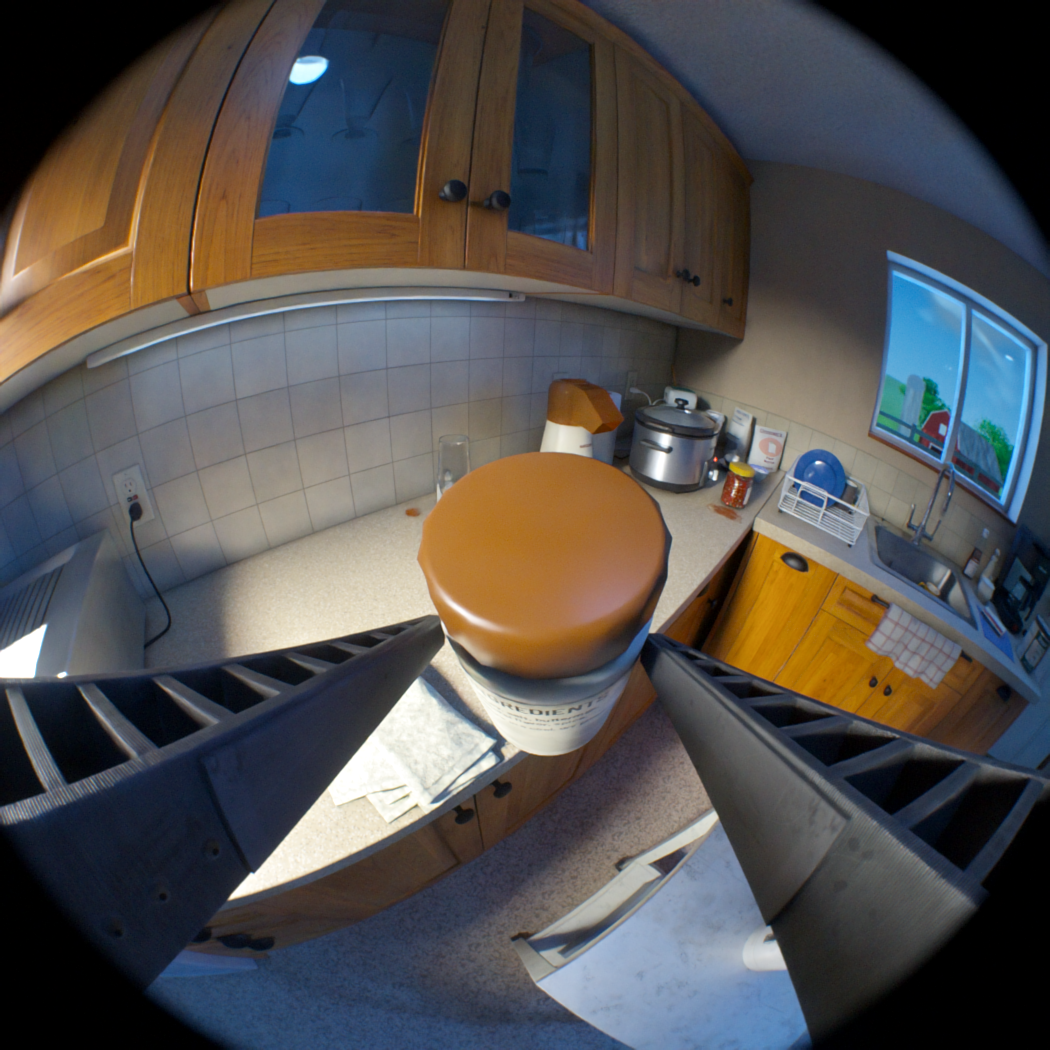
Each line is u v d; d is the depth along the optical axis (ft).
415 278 1.612
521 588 0.206
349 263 1.069
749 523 2.919
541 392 3.488
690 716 0.177
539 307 3.020
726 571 3.754
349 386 2.249
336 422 2.294
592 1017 0.368
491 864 2.710
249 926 0.721
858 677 2.492
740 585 3.462
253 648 1.524
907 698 1.955
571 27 0.665
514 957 1.709
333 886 1.087
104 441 1.140
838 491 2.854
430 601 1.978
